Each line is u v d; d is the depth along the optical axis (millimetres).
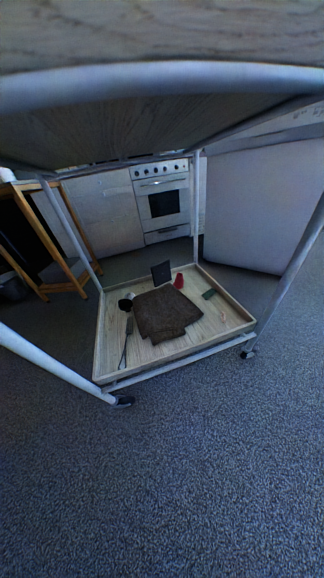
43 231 734
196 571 262
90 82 82
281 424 426
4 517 342
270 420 438
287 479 341
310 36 103
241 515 310
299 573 241
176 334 465
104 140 241
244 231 894
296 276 959
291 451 378
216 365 599
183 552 282
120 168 1169
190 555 278
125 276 1272
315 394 467
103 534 312
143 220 1488
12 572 275
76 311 997
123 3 75
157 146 361
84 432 479
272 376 534
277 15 92
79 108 131
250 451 393
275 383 514
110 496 361
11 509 353
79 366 677
